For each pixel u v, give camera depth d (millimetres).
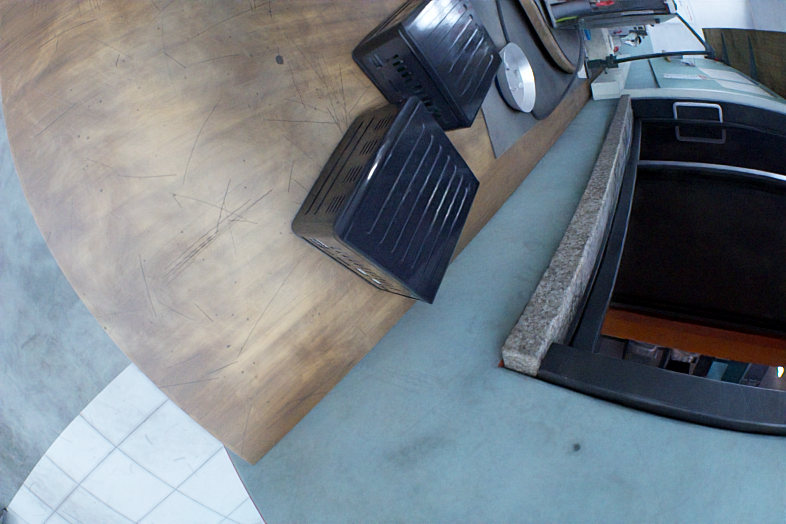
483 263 336
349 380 267
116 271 143
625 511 97
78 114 110
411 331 292
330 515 163
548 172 469
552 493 128
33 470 398
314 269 239
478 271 328
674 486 89
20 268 491
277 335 223
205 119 168
